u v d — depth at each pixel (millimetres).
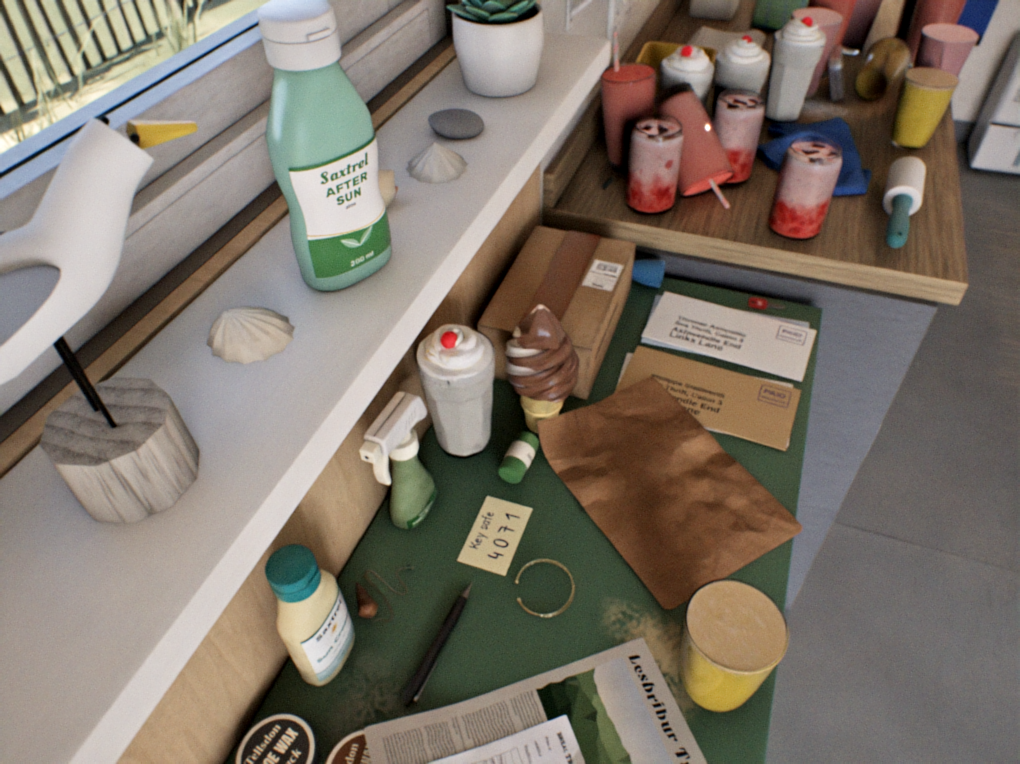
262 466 376
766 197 1183
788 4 1785
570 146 1195
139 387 358
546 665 707
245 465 376
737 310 1070
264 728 649
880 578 1703
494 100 676
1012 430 2011
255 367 428
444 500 848
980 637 1597
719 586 633
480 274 982
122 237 297
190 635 328
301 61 377
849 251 1073
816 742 1453
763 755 646
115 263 298
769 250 1086
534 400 864
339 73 398
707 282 1148
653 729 662
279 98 394
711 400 944
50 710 290
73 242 282
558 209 1172
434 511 837
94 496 340
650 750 650
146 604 322
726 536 799
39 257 276
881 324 1089
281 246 516
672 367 988
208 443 388
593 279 989
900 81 1482
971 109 3065
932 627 1616
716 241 1108
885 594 1675
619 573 776
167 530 349
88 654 306
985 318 2345
